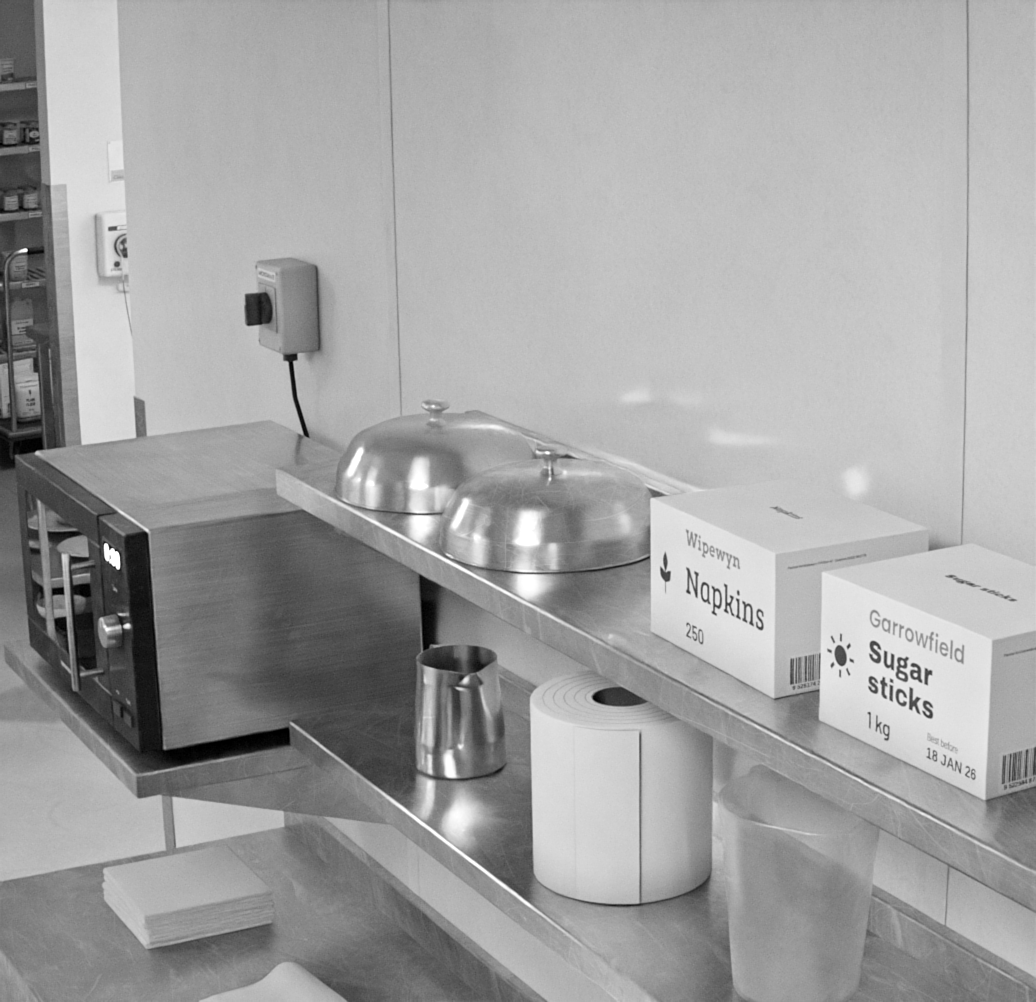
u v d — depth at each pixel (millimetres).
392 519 2577
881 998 2114
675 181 2438
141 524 2895
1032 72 1894
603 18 2522
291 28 3326
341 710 3048
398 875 3401
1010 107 1928
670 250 2467
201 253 3798
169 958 3273
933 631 1755
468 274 2913
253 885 3394
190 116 3763
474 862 2462
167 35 3817
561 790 2340
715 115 2349
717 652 2046
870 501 2201
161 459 3238
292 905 3453
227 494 3032
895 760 1814
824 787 1827
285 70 3367
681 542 2081
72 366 7942
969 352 2031
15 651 3397
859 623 1840
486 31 2777
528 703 2883
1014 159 1934
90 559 3007
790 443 2312
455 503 2434
